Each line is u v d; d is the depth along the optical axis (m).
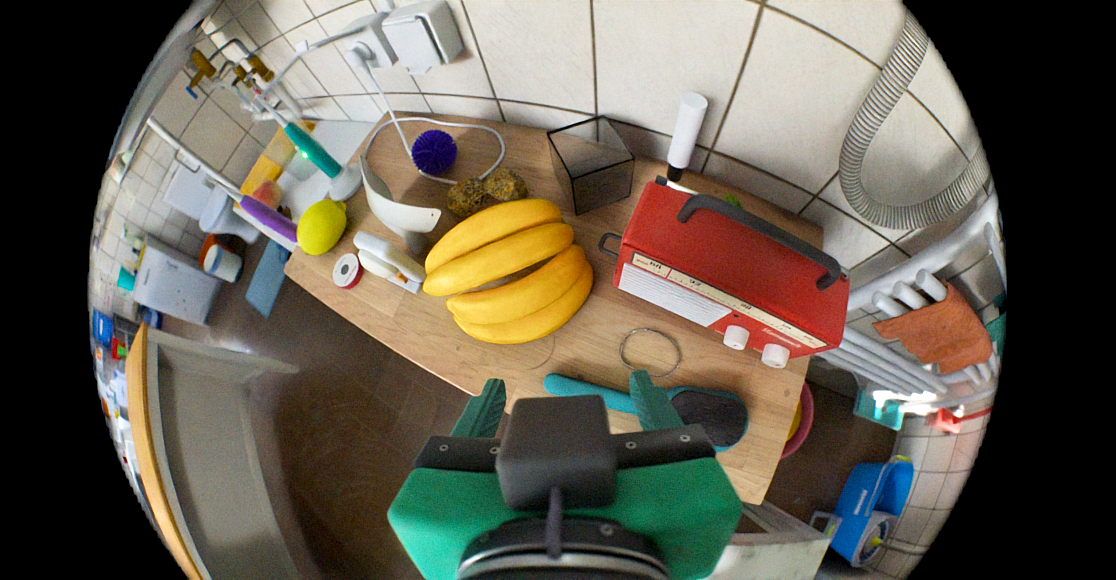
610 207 0.385
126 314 1.302
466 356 0.355
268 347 1.368
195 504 0.499
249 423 1.039
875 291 0.280
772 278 0.216
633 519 0.071
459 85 0.409
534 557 0.056
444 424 1.130
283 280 1.480
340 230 0.414
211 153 0.517
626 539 0.062
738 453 0.279
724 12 0.175
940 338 0.202
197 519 0.460
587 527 0.064
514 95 0.396
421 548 0.075
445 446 0.111
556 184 0.406
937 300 0.180
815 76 0.177
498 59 0.338
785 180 0.316
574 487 0.074
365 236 0.313
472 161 0.440
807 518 0.788
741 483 0.268
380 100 0.505
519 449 0.078
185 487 0.494
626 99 0.331
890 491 0.612
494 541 0.064
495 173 0.385
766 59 0.195
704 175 0.382
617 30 0.245
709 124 0.306
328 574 0.941
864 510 0.586
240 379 1.066
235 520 0.667
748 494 0.262
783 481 0.870
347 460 1.127
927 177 0.155
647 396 0.160
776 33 0.165
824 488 0.812
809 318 0.202
